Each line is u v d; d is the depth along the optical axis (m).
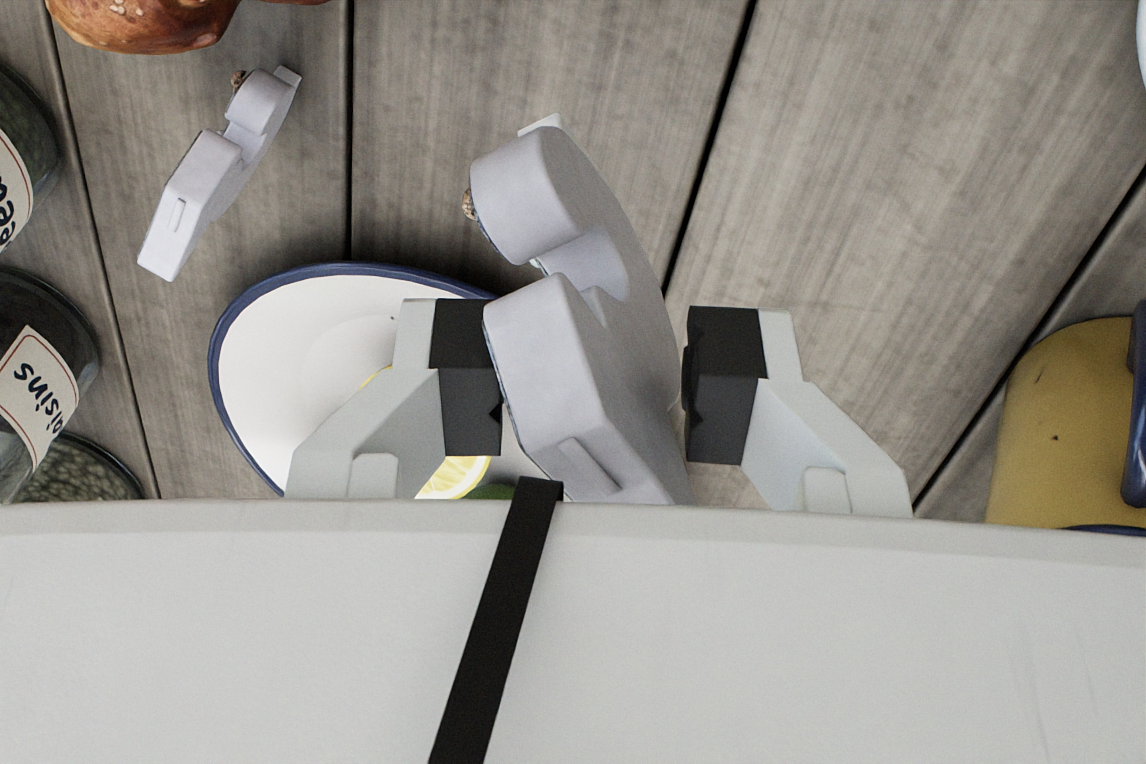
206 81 0.337
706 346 0.154
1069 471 0.273
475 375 0.155
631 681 0.118
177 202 0.292
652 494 0.157
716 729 0.115
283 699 0.120
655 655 0.120
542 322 0.144
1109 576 0.121
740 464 0.166
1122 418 0.270
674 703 0.117
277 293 0.401
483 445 0.167
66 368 0.472
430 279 0.367
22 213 0.378
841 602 0.121
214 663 0.122
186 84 0.341
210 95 0.342
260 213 0.387
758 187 0.305
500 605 0.117
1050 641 0.118
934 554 0.124
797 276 0.329
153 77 0.342
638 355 0.165
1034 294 0.297
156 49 0.273
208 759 0.117
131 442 0.560
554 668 0.119
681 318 0.363
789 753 0.114
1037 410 0.294
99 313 0.472
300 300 0.406
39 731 0.120
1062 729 0.113
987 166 0.267
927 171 0.277
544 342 0.145
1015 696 0.115
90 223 0.421
